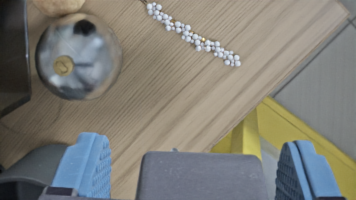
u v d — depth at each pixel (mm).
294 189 190
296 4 371
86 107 404
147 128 402
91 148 199
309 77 1326
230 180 131
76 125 408
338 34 1297
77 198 158
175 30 371
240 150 728
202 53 385
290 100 1344
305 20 372
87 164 189
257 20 376
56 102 406
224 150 1233
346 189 1220
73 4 359
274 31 376
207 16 379
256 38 379
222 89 389
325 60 1313
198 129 398
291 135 1208
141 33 387
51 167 358
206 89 391
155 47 388
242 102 390
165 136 402
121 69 395
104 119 404
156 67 391
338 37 1297
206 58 386
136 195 126
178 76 391
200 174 133
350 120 1337
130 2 383
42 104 408
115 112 402
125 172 412
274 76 383
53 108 407
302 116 1349
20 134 415
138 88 396
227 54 376
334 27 371
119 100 400
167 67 390
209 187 128
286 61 380
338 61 1310
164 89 394
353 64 1307
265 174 1129
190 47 386
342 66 1311
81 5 369
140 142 405
